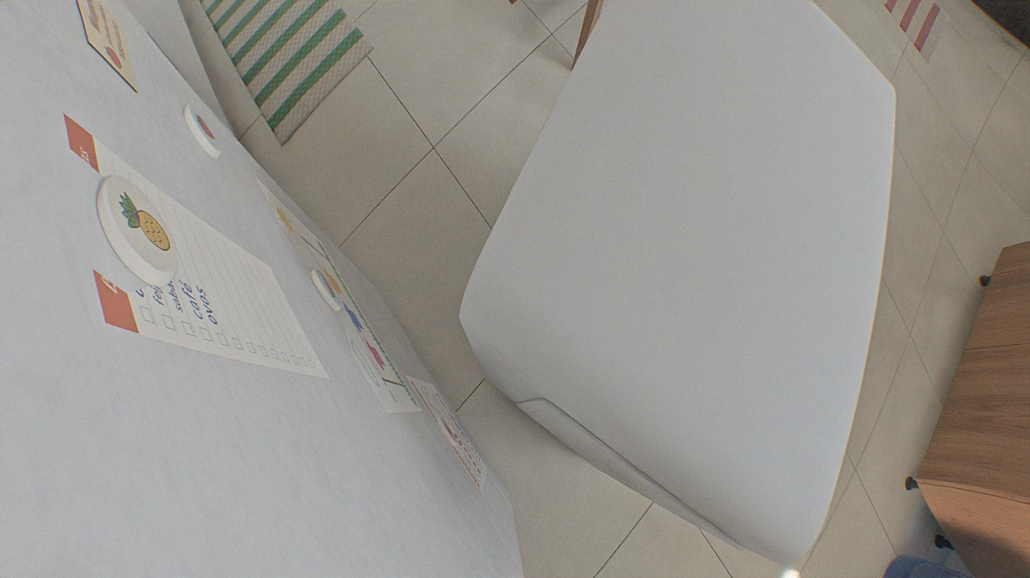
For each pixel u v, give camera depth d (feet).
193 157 0.892
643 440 1.028
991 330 3.332
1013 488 2.437
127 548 0.229
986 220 4.221
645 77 1.152
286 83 4.396
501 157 4.234
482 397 3.821
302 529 0.511
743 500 0.974
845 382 0.997
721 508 1.014
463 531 1.293
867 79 1.188
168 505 0.306
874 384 3.818
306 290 1.295
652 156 1.107
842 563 3.477
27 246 0.254
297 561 0.456
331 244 2.509
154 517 0.280
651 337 1.021
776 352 1.013
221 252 0.779
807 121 1.141
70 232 0.321
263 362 0.700
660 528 3.611
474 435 3.761
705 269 1.052
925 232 4.164
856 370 1.003
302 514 0.534
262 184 1.542
